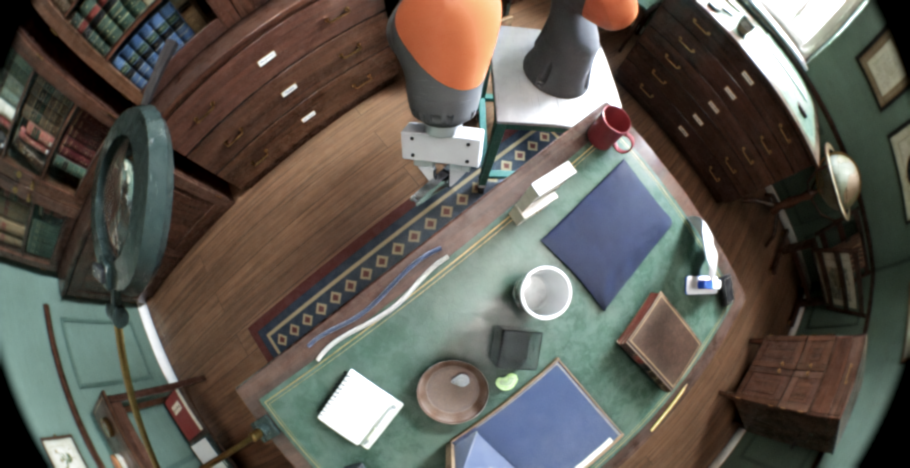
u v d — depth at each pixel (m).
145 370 0.924
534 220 0.646
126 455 0.332
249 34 0.732
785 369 0.749
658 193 0.669
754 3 0.779
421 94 0.348
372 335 0.580
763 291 1.330
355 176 1.470
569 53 0.701
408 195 1.449
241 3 0.690
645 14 1.324
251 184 1.425
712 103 1.097
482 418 0.533
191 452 0.829
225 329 1.251
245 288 1.313
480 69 0.333
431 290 0.606
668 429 1.136
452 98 0.346
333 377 0.554
